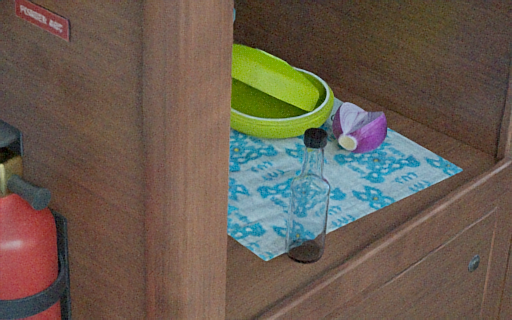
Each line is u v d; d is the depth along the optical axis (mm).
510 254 1785
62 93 1092
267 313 1355
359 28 1767
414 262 1585
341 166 1649
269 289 1426
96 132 1079
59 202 1159
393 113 1774
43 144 1142
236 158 1657
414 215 1561
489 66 1638
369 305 1533
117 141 1063
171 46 951
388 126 1743
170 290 1068
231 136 1704
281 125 1676
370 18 1747
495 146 1679
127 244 1109
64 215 1161
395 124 1748
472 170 1654
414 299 1617
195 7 931
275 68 1639
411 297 1608
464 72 1670
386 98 1781
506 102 1625
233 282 1435
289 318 1374
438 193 1605
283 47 1884
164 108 984
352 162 1658
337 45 1808
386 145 1698
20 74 1126
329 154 1673
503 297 1824
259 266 1462
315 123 1693
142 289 1118
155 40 961
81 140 1099
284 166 1644
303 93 1650
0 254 1099
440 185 1621
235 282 1435
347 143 1634
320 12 1807
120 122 1050
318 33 1825
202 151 1003
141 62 1002
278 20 1871
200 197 1023
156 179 1024
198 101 975
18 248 1102
